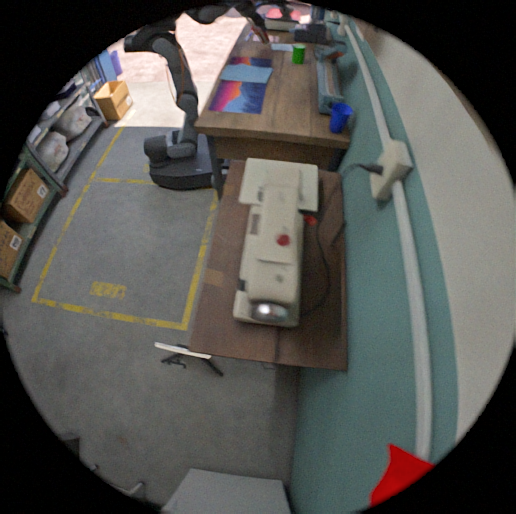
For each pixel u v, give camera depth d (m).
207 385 1.269
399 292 0.437
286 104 0.907
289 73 1.021
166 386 1.258
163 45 0.983
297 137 0.839
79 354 1.301
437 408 0.285
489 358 0.218
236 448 1.143
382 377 0.450
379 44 0.569
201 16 0.699
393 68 0.499
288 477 1.088
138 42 0.941
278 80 0.988
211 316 0.674
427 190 0.376
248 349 0.640
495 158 0.226
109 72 2.284
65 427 1.118
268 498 0.852
